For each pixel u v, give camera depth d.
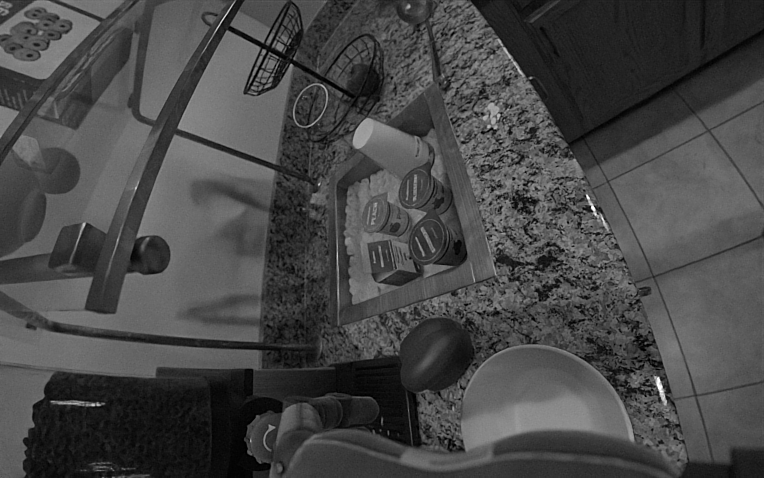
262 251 0.679
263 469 0.247
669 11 0.523
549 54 0.669
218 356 0.513
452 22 0.495
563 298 0.255
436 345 0.282
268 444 0.236
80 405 0.172
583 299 0.240
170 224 0.550
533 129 0.322
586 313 0.235
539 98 0.325
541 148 0.309
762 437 0.434
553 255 0.273
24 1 0.237
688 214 0.732
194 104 0.697
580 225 0.258
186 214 0.582
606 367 0.209
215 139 0.705
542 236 0.287
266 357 0.552
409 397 0.348
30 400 0.279
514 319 0.289
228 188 0.680
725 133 0.666
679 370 0.654
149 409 0.209
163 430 0.203
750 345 0.525
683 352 0.660
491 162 0.361
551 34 0.615
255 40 0.522
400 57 0.612
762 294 0.530
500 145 0.356
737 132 0.636
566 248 0.265
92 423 0.170
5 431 0.238
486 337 0.308
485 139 0.377
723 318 0.598
